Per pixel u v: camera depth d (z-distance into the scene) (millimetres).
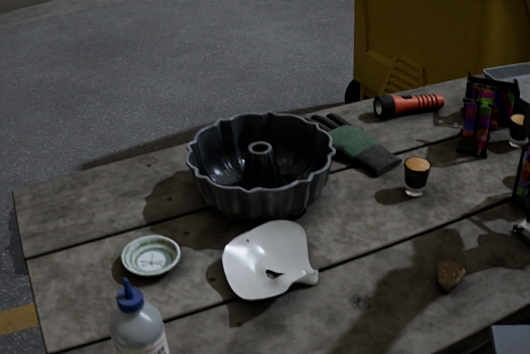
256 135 1233
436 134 1332
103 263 1018
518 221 1076
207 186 1062
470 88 1338
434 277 969
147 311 736
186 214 1132
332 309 923
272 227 1033
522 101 1394
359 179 1200
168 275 993
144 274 962
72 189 1195
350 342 867
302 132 1196
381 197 1150
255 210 1043
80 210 1139
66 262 1020
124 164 1264
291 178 1185
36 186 1207
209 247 1048
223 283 976
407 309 915
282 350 860
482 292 934
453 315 898
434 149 1283
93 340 880
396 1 2497
